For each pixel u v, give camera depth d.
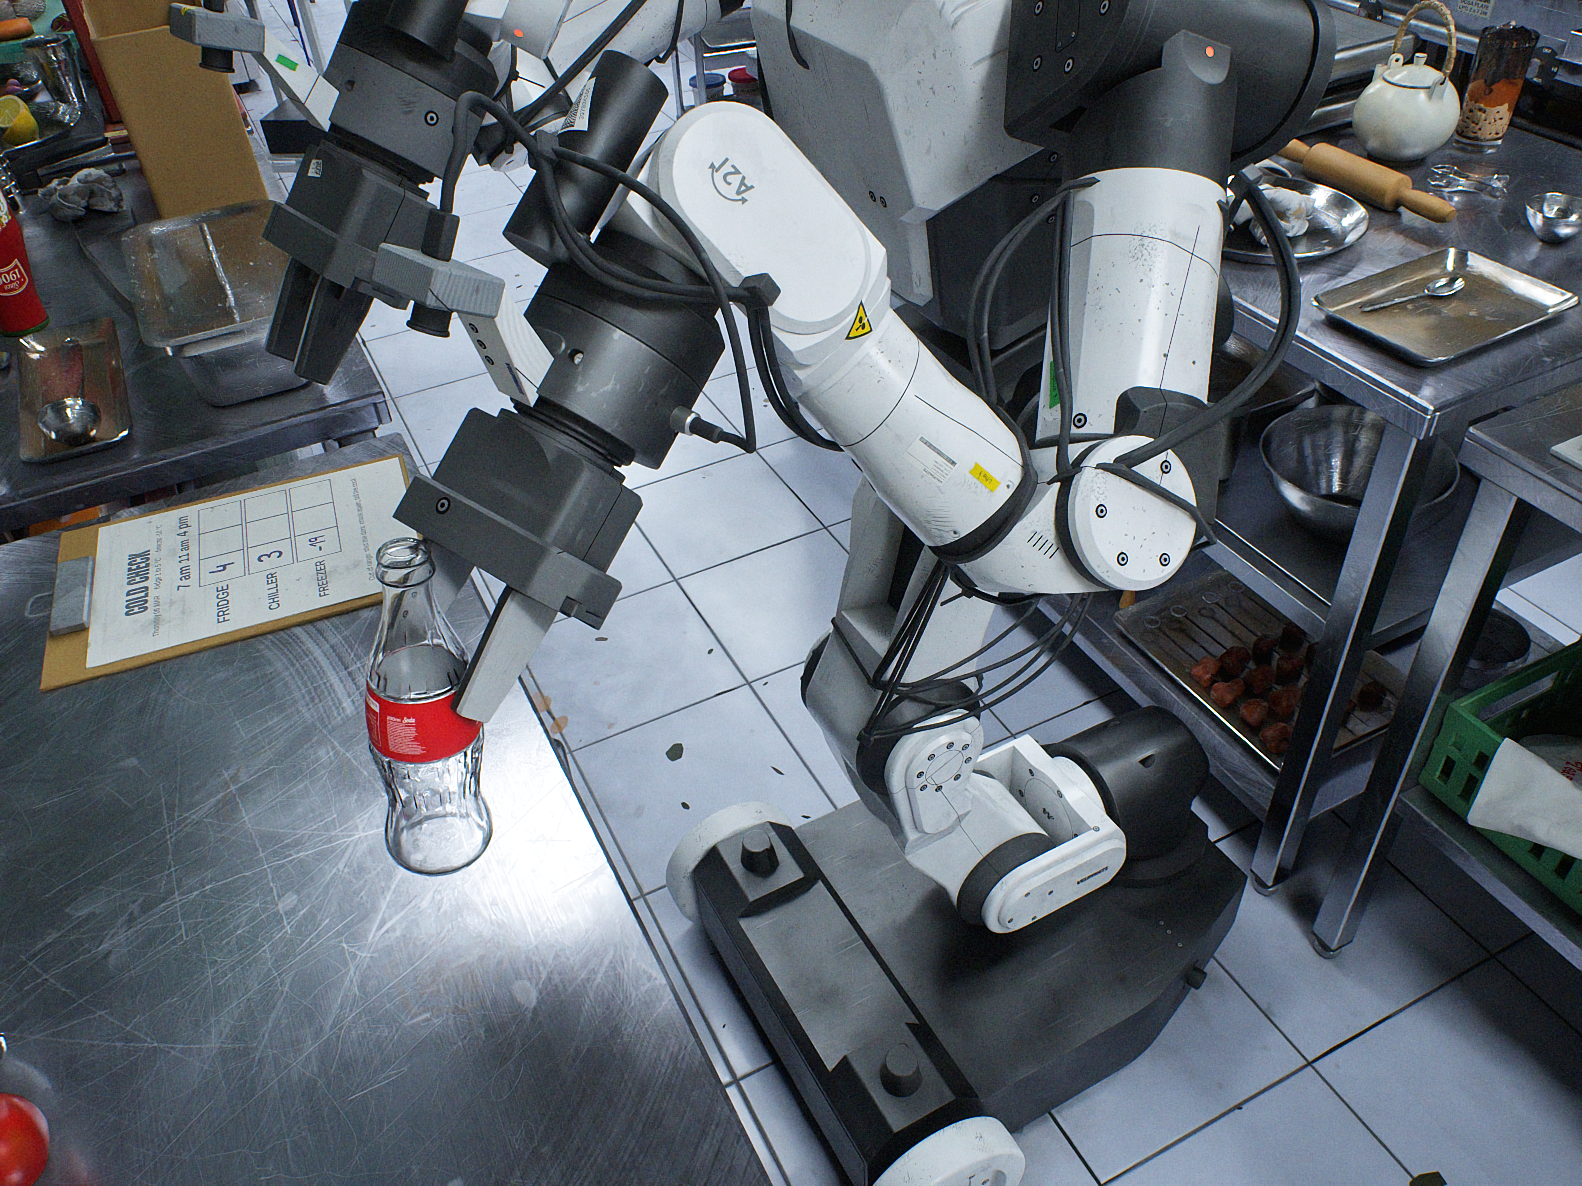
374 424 1.325
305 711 0.970
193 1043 0.753
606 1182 0.675
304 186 0.726
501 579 0.532
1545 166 1.645
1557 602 2.240
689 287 0.520
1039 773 1.554
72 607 1.063
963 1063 1.439
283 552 1.122
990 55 0.752
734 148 0.525
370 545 1.124
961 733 1.203
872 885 1.637
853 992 1.492
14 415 1.308
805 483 2.647
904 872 1.650
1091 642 1.989
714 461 2.730
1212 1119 1.547
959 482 0.606
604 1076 0.723
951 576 0.707
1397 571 1.565
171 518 1.173
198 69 1.525
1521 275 1.374
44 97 2.145
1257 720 1.808
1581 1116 1.525
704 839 1.683
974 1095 1.394
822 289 0.546
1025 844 1.455
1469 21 2.718
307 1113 0.715
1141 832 1.555
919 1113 1.351
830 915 1.578
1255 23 0.665
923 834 1.286
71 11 1.861
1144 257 0.646
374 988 0.776
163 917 0.826
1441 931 1.734
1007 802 1.504
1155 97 0.649
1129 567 0.612
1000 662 1.187
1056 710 2.098
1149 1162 1.509
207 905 0.832
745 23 3.661
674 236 0.537
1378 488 1.338
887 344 0.588
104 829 0.888
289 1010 0.767
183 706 0.982
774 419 2.850
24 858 0.871
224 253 1.363
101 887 0.848
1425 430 1.236
